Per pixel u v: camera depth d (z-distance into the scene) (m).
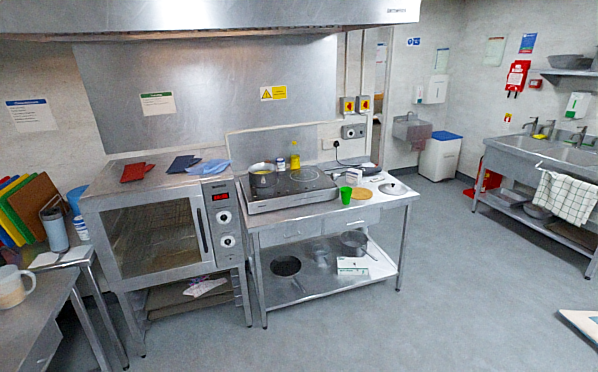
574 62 2.621
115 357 2.007
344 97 2.313
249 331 2.135
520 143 3.205
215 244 1.770
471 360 1.880
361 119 2.468
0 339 1.143
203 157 1.966
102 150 2.002
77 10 0.999
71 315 2.349
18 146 1.862
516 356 1.897
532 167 2.705
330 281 2.277
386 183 2.187
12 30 0.975
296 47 2.103
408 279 2.527
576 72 2.521
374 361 1.895
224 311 2.307
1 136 1.820
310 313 2.254
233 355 1.974
